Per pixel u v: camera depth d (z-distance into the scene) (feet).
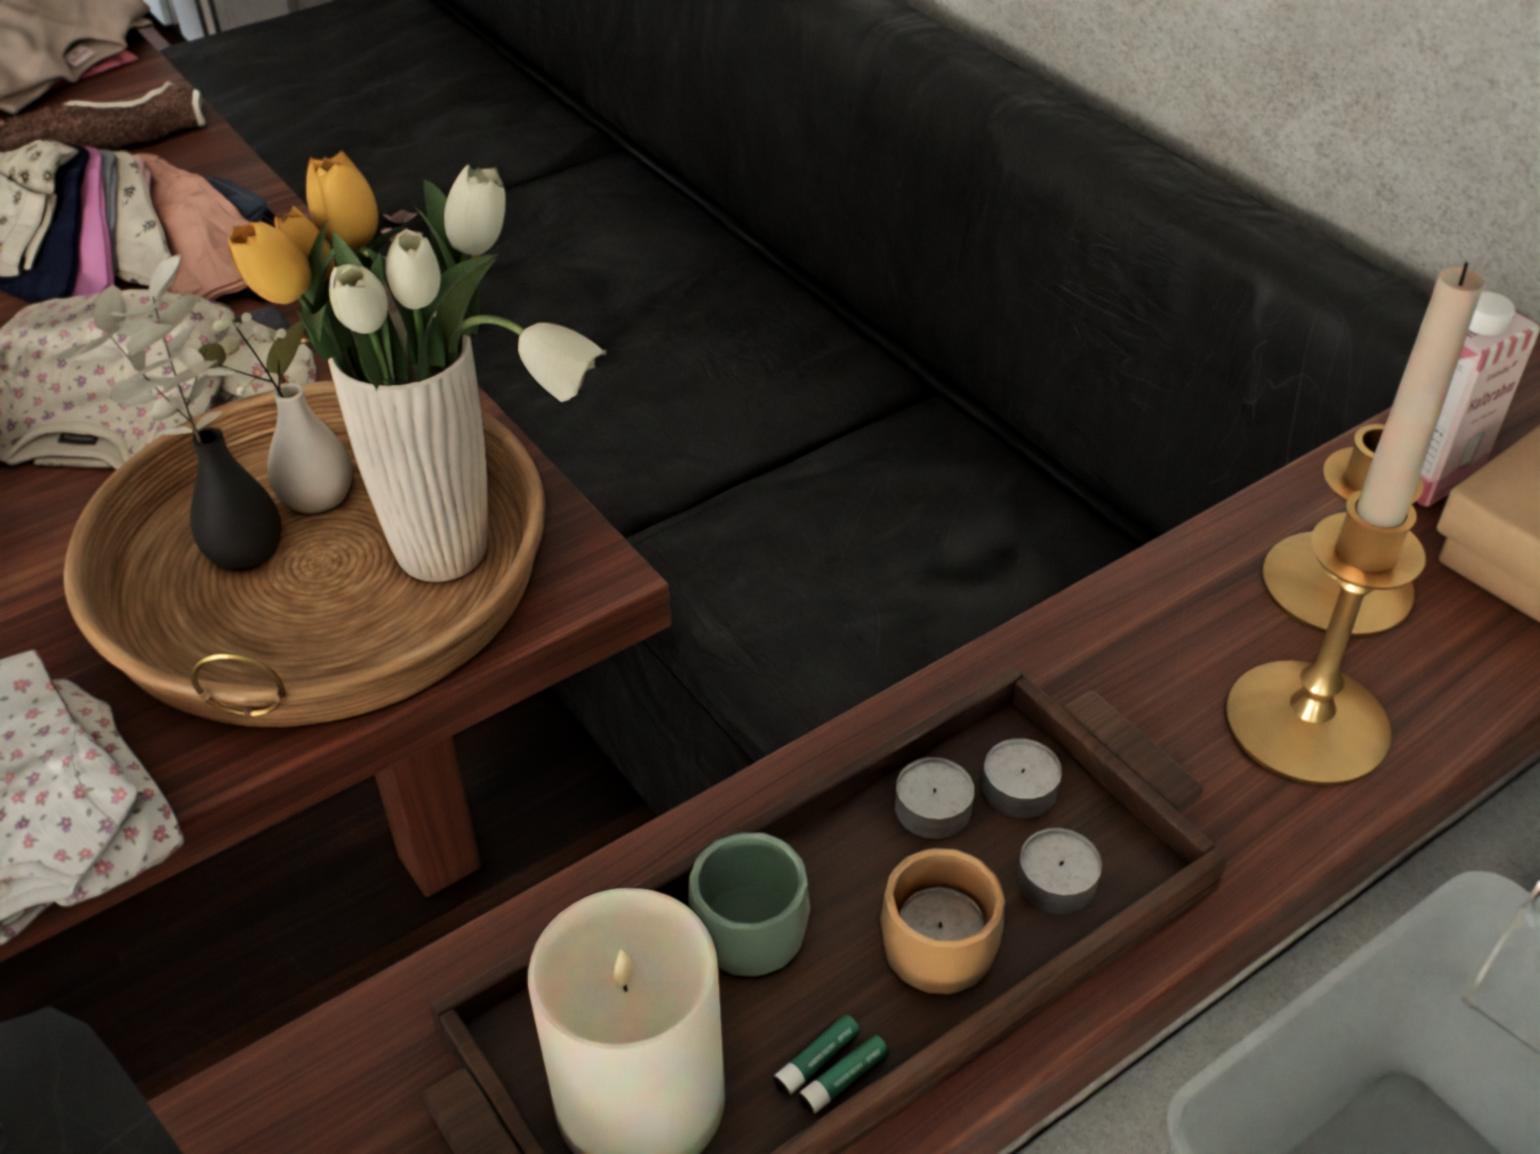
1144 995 2.351
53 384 4.706
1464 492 2.897
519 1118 2.124
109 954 6.286
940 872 2.372
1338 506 3.136
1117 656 2.846
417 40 8.616
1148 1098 2.636
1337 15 4.897
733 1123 2.180
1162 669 2.823
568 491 4.550
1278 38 5.116
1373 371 4.736
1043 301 5.777
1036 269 5.743
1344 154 5.091
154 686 3.844
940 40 6.076
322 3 9.267
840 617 5.447
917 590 5.529
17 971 6.231
